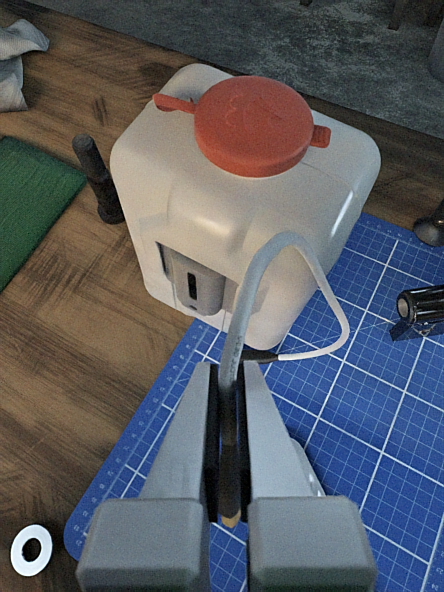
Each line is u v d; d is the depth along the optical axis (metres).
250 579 0.054
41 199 0.385
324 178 0.177
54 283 0.354
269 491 0.063
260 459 0.069
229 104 0.172
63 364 0.322
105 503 0.057
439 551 0.254
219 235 0.172
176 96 0.192
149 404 0.302
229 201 0.170
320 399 0.298
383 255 0.348
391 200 0.376
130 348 0.325
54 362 0.323
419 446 0.281
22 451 0.294
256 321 0.250
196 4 1.892
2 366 0.323
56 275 0.358
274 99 0.175
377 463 0.278
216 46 1.751
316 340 0.318
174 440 0.075
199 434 0.076
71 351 0.326
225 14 1.848
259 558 0.050
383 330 0.319
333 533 0.052
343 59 1.677
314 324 0.324
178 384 0.308
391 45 1.702
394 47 1.695
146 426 0.295
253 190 0.172
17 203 0.383
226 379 0.092
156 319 0.335
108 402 0.307
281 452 0.071
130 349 0.325
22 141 0.431
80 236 0.375
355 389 0.300
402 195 0.378
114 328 0.333
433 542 0.257
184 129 0.184
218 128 0.166
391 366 0.306
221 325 0.293
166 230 0.188
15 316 0.342
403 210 0.371
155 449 0.288
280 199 0.171
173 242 0.195
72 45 0.499
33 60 0.490
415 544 0.257
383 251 0.350
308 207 0.170
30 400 0.310
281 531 0.053
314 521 0.054
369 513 0.265
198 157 0.178
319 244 0.167
